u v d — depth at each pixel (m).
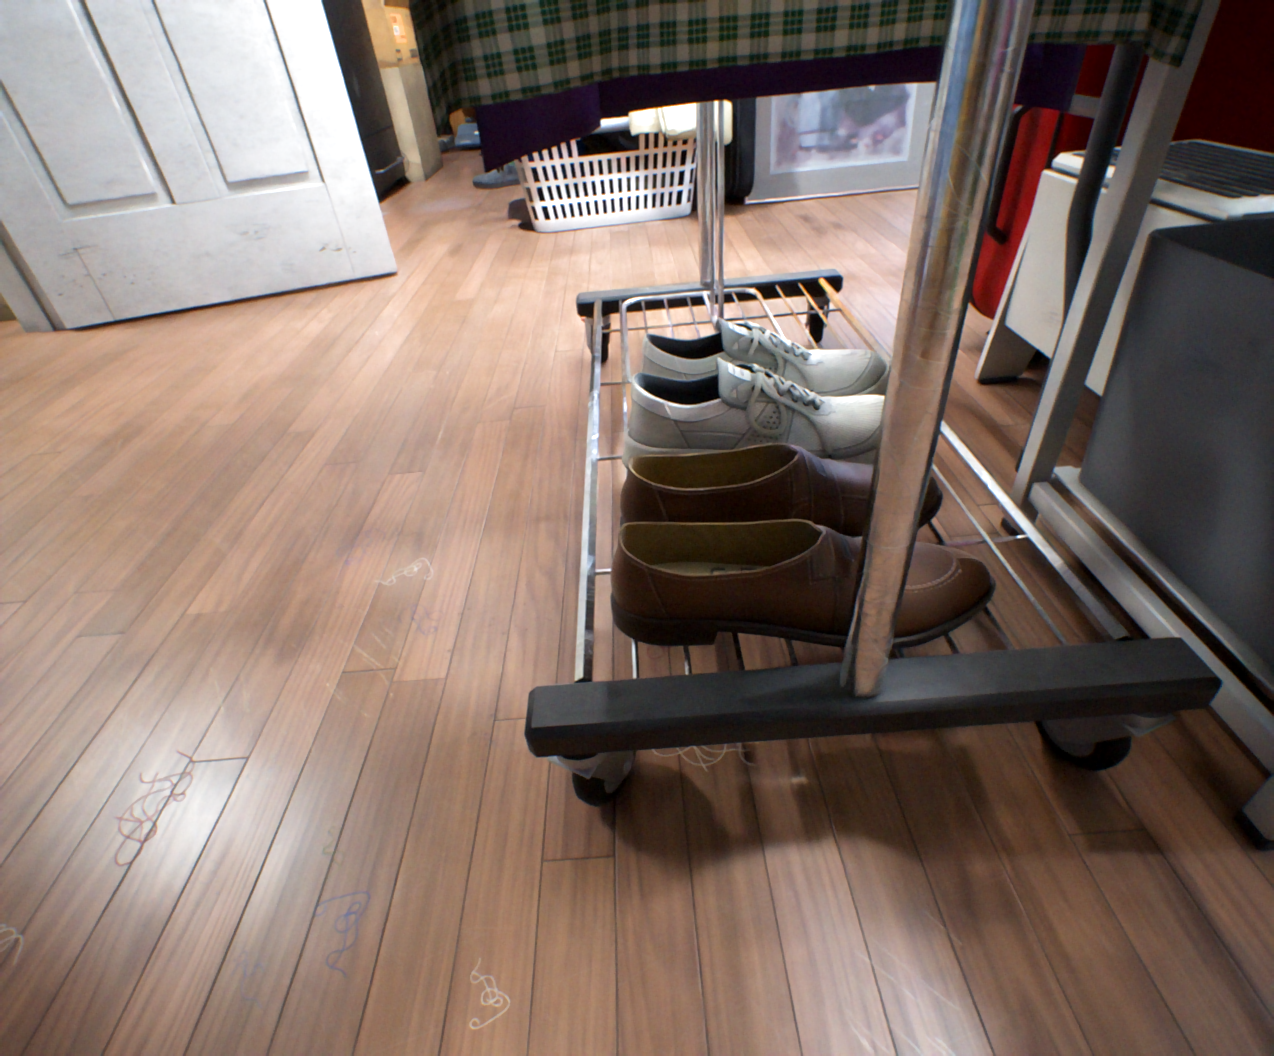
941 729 0.586
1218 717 0.572
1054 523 0.702
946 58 0.248
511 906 0.496
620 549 0.483
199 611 0.797
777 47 0.463
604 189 2.158
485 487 0.966
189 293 1.765
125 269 1.692
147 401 1.325
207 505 0.990
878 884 0.487
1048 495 0.713
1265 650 0.511
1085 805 0.521
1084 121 0.896
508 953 0.470
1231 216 0.634
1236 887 0.466
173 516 0.973
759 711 0.453
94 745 0.648
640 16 0.445
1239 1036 0.401
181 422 1.232
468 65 0.464
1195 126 0.906
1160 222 0.709
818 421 0.656
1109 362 0.802
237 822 0.569
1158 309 0.579
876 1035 0.416
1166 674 0.449
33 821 0.586
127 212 1.632
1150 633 0.578
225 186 1.676
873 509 0.370
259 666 0.716
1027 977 0.434
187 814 0.579
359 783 0.590
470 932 0.484
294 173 1.704
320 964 0.474
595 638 0.708
